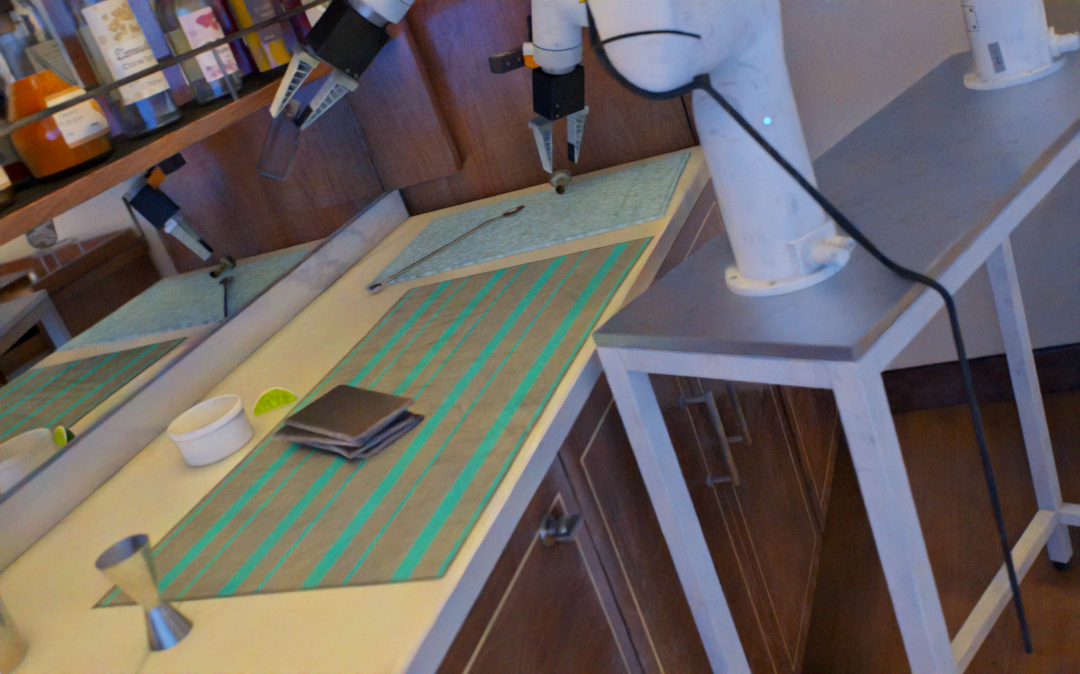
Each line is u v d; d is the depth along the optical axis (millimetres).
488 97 1879
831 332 928
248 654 840
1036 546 1822
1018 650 1796
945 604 1950
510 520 931
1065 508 1869
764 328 980
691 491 1426
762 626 1608
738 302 1054
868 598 2032
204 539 1052
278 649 832
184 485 1197
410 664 765
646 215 1508
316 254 1739
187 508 1137
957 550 2069
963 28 2155
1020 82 1376
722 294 1085
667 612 1276
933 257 995
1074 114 1211
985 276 2365
